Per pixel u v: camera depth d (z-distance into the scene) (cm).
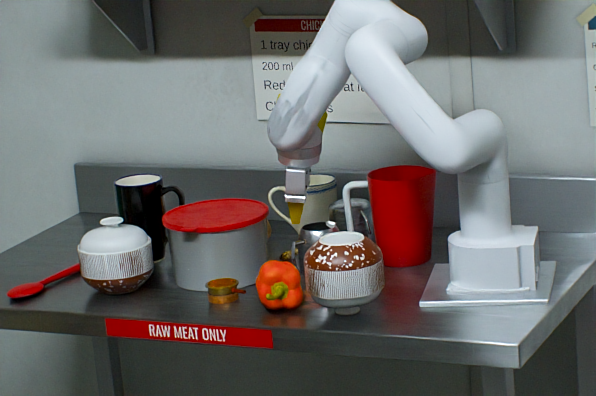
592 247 292.8
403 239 289.0
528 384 316.9
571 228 302.1
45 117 345.4
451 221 311.4
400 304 272.1
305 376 336.6
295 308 273.4
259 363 340.3
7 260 315.6
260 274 272.9
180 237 320.7
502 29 296.7
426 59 307.6
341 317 268.5
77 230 331.7
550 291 270.3
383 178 295.7
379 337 259.5
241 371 342.6
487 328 257.8
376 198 288.7
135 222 302.4
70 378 361.0
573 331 310.2
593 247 292.7
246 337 269.2
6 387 368.9
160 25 328.5
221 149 330.4
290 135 280.5
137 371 353.2
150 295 287.8
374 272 265.0
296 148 283.0
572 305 274.3
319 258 264.5
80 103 341.0
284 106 278.8
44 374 363.6
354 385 332.5
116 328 279.2
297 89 276.7
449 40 304.5
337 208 299.7
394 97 261.2
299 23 315.6
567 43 295.9
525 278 270.4
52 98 343.4
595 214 299.6
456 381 323.0
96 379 358.2
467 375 321.7
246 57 322.7
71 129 343.6
